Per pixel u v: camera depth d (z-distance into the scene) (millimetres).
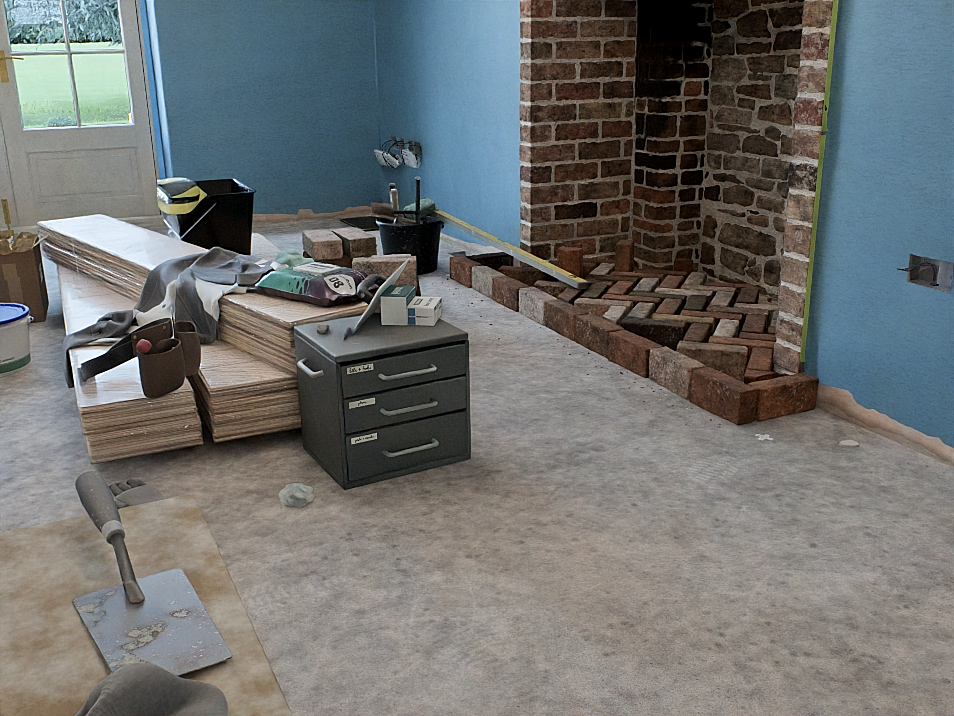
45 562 922
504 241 4726
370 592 1956
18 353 3328
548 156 4333
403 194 5946
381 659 1741
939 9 2314
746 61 4074
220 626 816
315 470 2524
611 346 3314
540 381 3159
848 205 2670
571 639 1790
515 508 2300
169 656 764
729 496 2341
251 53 5717
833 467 2488
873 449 2593
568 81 4277
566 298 3761
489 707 1610
